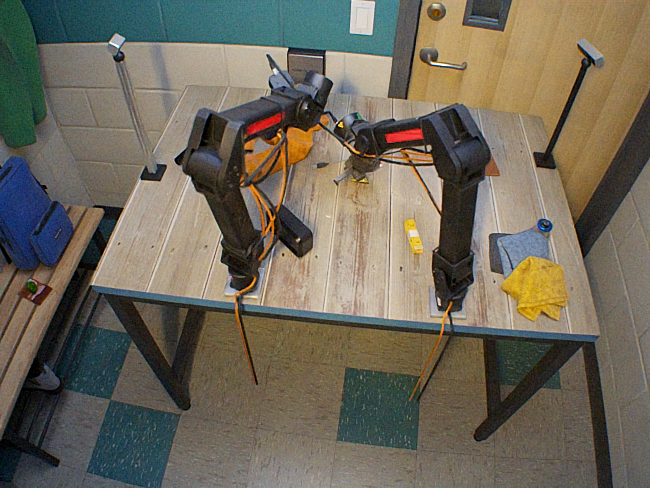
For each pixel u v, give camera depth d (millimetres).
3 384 1376
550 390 1876
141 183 1294
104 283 1092
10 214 1439
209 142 784
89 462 1659
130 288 1086
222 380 1893
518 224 1228
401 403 1849
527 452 1720
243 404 1835
